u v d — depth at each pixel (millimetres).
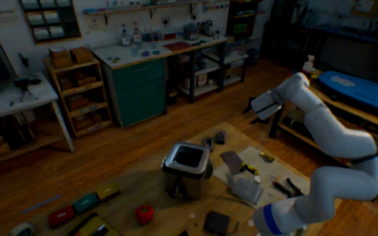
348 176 600
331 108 2222
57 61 2259
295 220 707
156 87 2928
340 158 2369
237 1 3691
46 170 2404
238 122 3202
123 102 2723
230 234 1065
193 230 1074
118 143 2772
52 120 2727
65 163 2489
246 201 1208
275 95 942
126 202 1178
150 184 1274
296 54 4841
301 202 704
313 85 2445
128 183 1273
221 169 1378
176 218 1119
